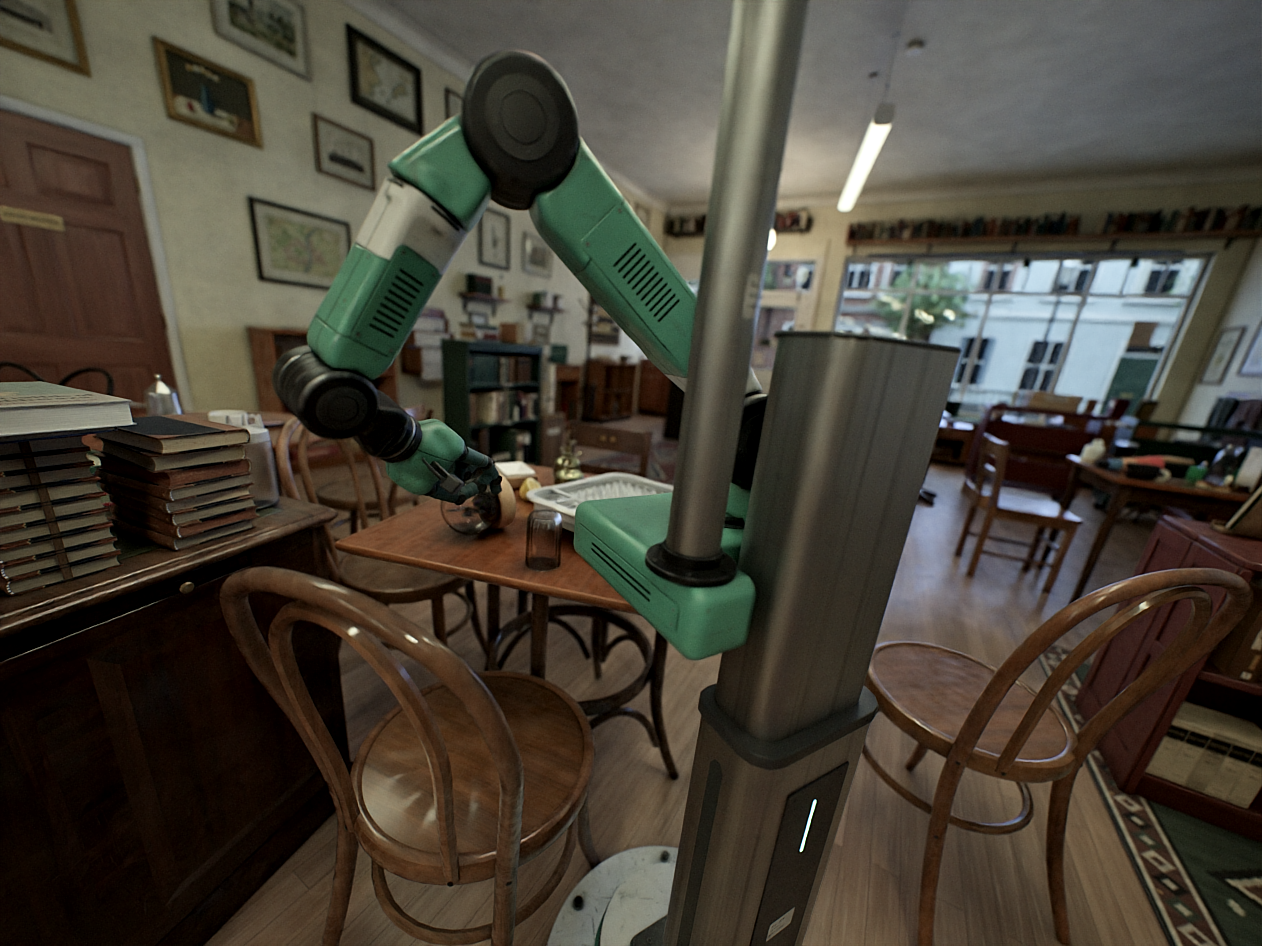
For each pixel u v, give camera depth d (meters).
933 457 6.374
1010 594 2.639
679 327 0.495
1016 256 6.091
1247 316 4.859
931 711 1.000
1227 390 4.868
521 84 0.385
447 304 4.797
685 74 4.199
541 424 4.143
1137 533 4.017
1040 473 4.698
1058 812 0.991
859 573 0.468
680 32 3.656
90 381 2.821
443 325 4.722
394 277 0.414
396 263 0.409
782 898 0.581
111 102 2.642
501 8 3.569
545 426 4.165
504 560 0.883
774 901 0.572
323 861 1.032
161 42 2.739
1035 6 3.096
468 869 0.631
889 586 0.508
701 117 4.933
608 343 7.432
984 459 2.940
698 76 4.212
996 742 0.932
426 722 0.481
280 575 0.458
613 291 0.470
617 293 0.471
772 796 0.491
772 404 0.434
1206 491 2.180
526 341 5.526
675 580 0.421
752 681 0.484
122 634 0.688
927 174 5.831
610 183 0.439
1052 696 0.786
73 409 0.586
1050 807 1.004
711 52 3.863
